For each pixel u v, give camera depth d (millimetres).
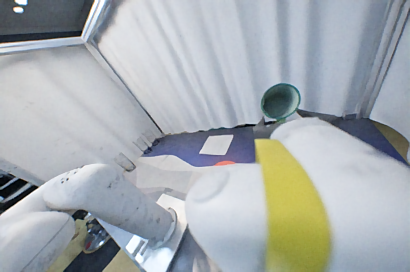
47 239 179
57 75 660
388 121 375
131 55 712
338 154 70
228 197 82
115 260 1229
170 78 711
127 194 295
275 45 423
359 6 311
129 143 946
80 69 733
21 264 156
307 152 84
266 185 66
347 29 345
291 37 406
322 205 52
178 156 749
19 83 567
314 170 67
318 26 370
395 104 346
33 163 587
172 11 490
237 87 597
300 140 101
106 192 254
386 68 337
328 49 394
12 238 162
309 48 401
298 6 355
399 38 302
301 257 54
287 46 423
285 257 57
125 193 291
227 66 552
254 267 76
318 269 54
